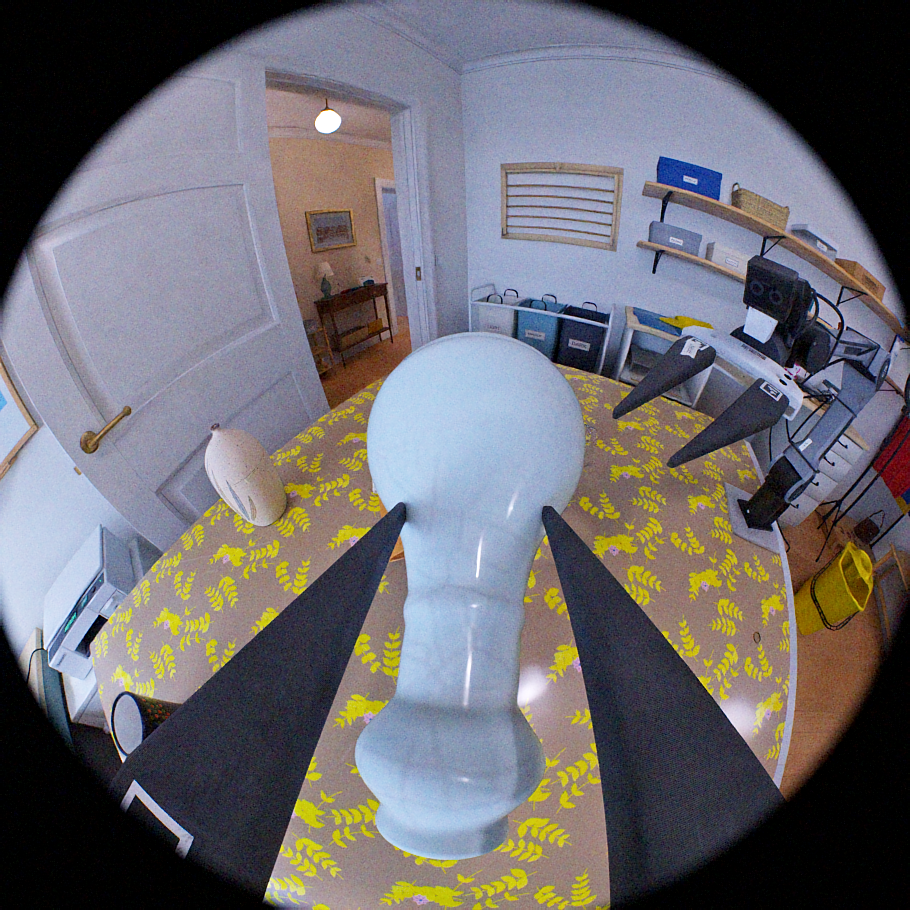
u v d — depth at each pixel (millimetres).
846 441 463
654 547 364
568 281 1497
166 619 267
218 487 329
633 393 153
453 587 88
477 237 1578
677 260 1008
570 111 653
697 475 467
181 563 352
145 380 383
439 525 101
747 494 400
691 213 763
